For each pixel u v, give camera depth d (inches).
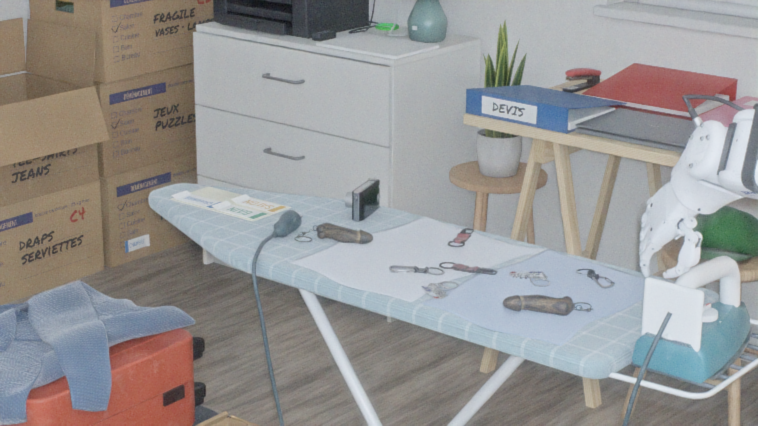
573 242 151.32
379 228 104.10
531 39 174.81
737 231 145.05
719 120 147.18
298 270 95.88
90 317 125.97
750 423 151.30
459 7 180.36
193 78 197.62
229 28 183.22
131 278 189.50
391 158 169.85
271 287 186.90
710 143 73.85
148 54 190.59
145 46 189.90
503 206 183.19
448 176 179.24
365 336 172.08
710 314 83.79
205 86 185.84
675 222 78.26
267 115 180.11
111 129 188.58
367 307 92.23
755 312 164.43
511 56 177.18
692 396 80.40
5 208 177.83
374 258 98.12
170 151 197.16
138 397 120.72
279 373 161.98
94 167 187.21
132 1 186.64
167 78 194.08
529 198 154.05
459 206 182.35
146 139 193.47
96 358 117.31
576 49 171.19
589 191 174.63
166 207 108.60
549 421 151.31
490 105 151.10
